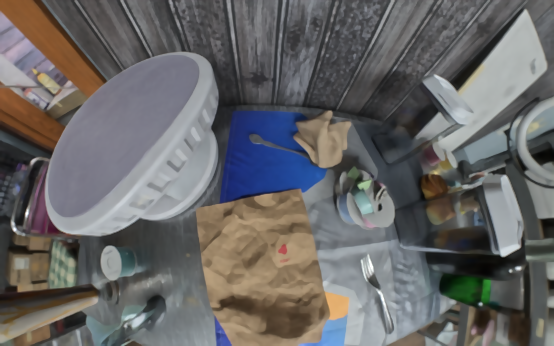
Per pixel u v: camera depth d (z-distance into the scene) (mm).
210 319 181
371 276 197
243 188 252
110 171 87
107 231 94
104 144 97
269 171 263
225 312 175
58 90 292
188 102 110
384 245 216
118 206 82
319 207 242
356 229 229
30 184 223
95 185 83
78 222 73
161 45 167
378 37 141
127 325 109
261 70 247
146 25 124
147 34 139
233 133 291
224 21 148
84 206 77
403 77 197
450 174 274
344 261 212
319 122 228
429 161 279
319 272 204
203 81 121
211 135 260
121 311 167
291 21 149
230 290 196
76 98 299
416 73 174
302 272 206
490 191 58
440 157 245
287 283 201
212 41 181
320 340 165
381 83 231
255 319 165
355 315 178
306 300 188
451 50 94
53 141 349
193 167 229
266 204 241
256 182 256
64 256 342
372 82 236
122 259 175
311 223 233
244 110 314
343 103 315
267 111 312
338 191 238
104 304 166
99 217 76
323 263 212
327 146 246
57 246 353
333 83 262
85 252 198
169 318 175
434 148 253
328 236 226
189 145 118
